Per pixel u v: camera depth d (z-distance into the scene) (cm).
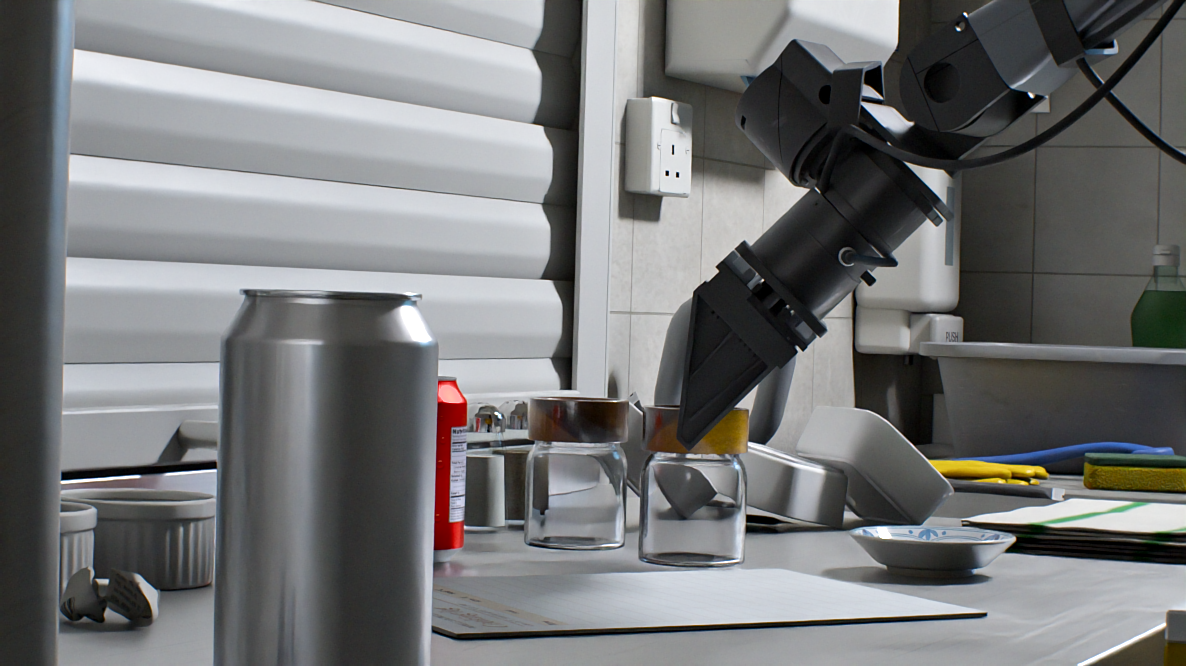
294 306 70.3
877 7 233.4
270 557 69.9
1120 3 133.9
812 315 140.8
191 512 125.2
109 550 123.7
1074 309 279.7
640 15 216.2
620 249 213.9
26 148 29.9
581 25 193.9
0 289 29.8
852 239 142.3
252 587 70.2
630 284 215.9
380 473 70.2
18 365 29.9
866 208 142.1
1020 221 282.7
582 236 188.4
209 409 143.8
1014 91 141.0
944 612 122.7
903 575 142.8
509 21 183.1
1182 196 273.8
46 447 30.3
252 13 152.8
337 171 161.3
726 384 142.8
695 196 227.9
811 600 126.7
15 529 29.9
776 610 122.1
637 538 161.9
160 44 144.6
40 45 30.0
